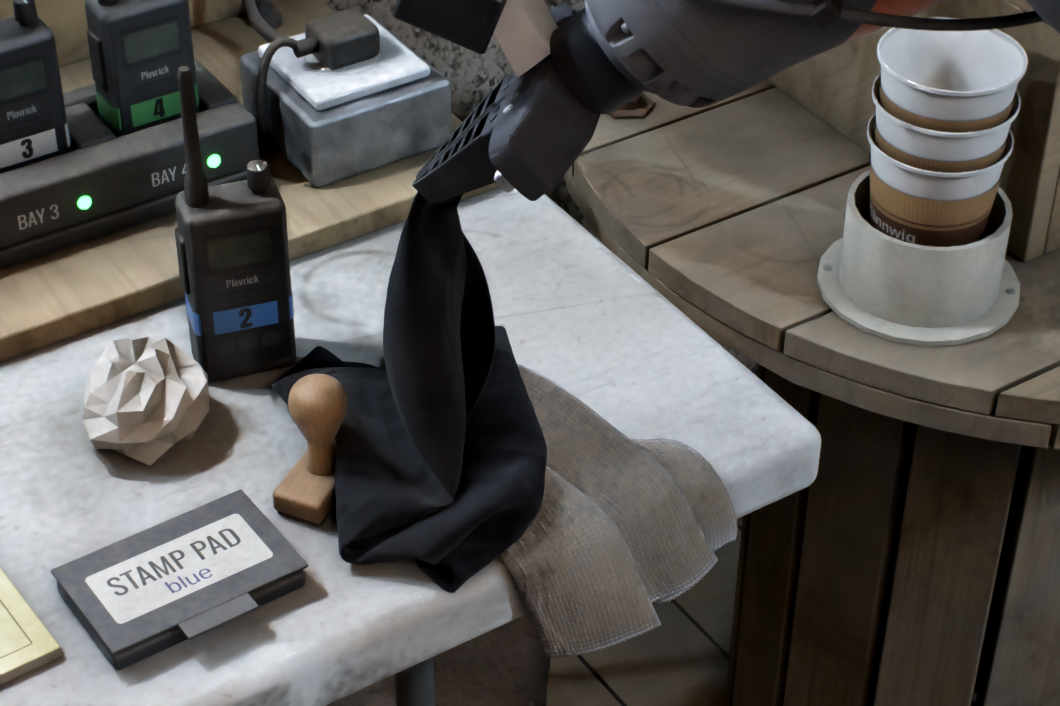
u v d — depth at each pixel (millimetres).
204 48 1527
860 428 1612
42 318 1275
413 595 1119
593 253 1363
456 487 1154
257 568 1110
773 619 1810
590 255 1361
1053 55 1336
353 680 1109
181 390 1186
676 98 972
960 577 1643
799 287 1404
